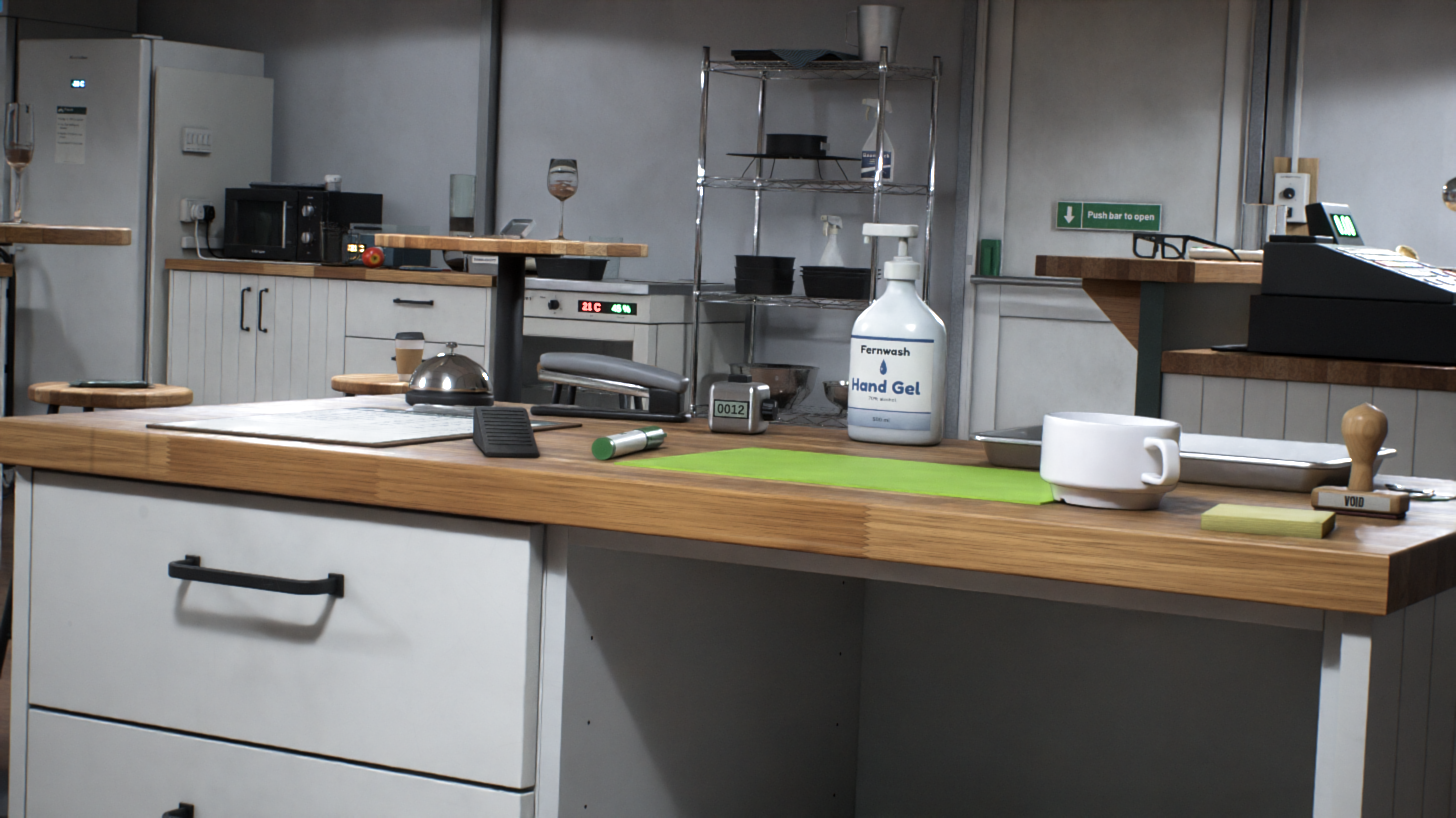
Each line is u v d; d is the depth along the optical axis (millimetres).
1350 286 4375
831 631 2231
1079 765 2186
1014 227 8311
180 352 9219
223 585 1986
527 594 1843
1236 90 7907
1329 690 1571
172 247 9295
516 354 6102
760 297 8812
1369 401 4280
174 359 9235
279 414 2186
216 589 1990
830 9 8634
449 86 9441
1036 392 8295
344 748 1932
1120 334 8143
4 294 7455
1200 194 7991
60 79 9358
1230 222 7934
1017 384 8328
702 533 1749
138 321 9236
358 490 1897
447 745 1884
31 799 2099
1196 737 2133
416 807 1901
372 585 1913
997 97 8310
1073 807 2191
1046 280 8128
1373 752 1558
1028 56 8263
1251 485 1899
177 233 9313
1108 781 2174
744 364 8544
